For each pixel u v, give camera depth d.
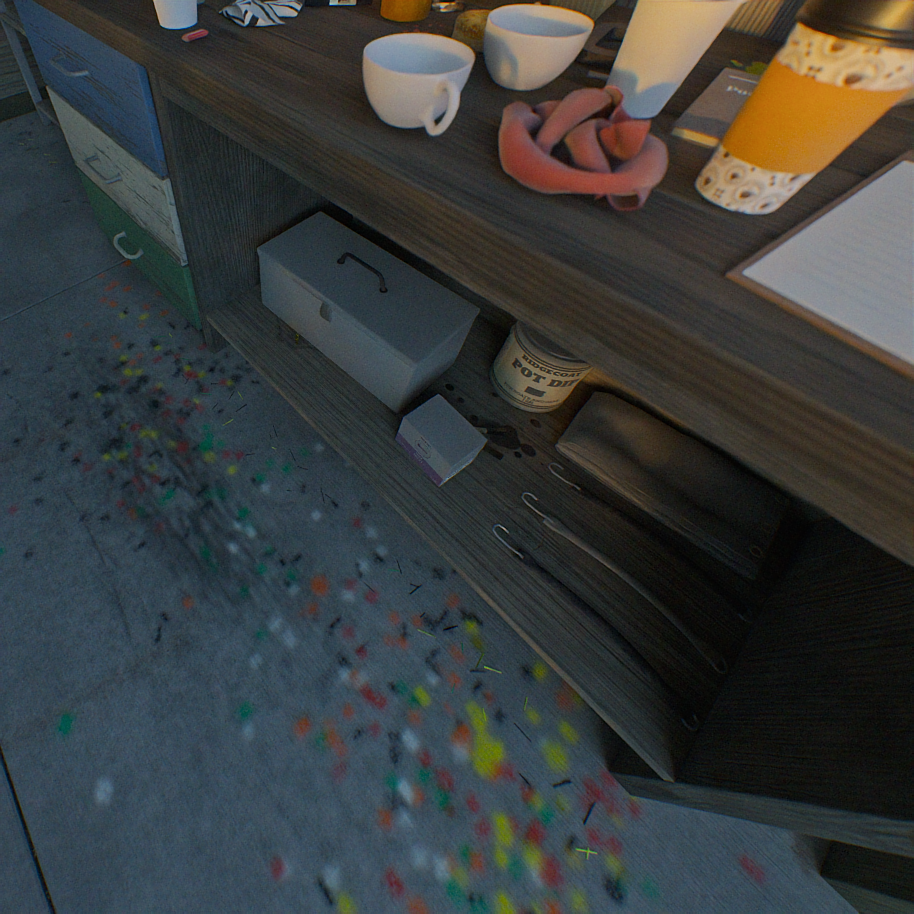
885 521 0.321
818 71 0.323
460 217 0.420
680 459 0.934
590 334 0.421
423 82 0.449
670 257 0.370
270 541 1.074
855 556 0.722
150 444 1.238
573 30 0.546
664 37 0.450
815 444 0.296
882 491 0.282
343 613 0.978
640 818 0.777
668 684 0.744
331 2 0.784
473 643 0.939
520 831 0.771
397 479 0.971
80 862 0.762
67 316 1.542
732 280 0.351
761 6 0.651
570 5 0.660
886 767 0.466
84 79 1.038
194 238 1.088
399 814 0.788
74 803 0.806
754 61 0.599
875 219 0.384
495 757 0.830
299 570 1.033
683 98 0.541
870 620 0.612
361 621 0.968
